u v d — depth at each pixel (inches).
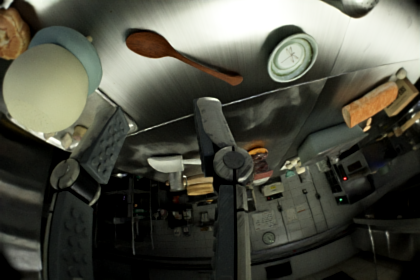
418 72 9.75
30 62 2.00
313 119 17.52
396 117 34.87
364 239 62.53
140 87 9.06
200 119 2.17
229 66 8.88
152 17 5.55
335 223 93.19
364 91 13.26
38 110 2.49
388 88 10.70
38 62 2.18
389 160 54.08
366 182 81.17
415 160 37.59
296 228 103.72
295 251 91.87
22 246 14.22
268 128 17.46
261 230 111.83
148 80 8.72
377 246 46.77
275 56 8.12
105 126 2.02
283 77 9.40
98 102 9.09
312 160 23.29
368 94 12.75
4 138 20.17
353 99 14.58
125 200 104.94
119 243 62.67
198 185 35.50
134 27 5.73
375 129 49.42
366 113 13.76
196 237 123.31
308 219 104.08
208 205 137.01
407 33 5.12
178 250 119.87
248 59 8.57
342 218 92.74
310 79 10.75
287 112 14.87
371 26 5.89
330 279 56.76
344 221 90.63
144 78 8.52
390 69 9.76
